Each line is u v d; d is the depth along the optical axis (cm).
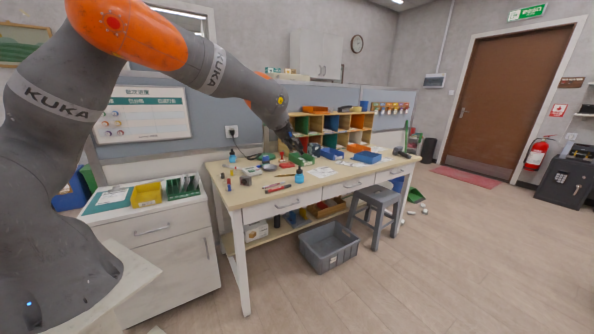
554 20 241.9
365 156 138.3
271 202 96.2
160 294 104.3
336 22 332.1
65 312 48.3
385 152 167.5
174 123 117.2
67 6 33.4
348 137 173.6
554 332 108.4
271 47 289.9
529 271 147.5
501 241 178.6
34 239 43.0
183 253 104.1
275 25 283.3
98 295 53.5
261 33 277.0
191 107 120.3
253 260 152.2
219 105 128.2
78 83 39.3
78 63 39.9
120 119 103.9
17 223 40.0
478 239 180.6
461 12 316.3
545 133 264.4
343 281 136.8
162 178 121.4
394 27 403.6
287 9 285.1
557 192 241.6
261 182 105.2
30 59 36.7
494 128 313.6
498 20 283.3
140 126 109.2
